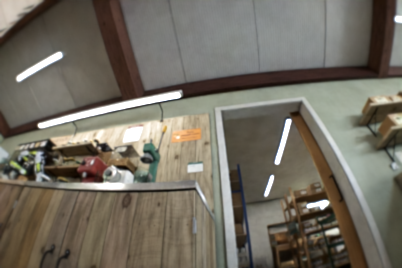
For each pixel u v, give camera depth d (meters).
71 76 2.261
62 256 0.444
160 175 1.404
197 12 1.836
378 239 0.686
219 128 1.683
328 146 1.325
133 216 0.580
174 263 0.446
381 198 0.867
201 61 2.173
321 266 2.194
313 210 2.978
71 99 2.479
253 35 1.962
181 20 1.891
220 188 1.257
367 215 0.820
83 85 2.349
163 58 2.155
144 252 0.479
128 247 0.495
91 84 2.343
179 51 2.113
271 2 1.719
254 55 2.100
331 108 1.614
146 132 1.821
